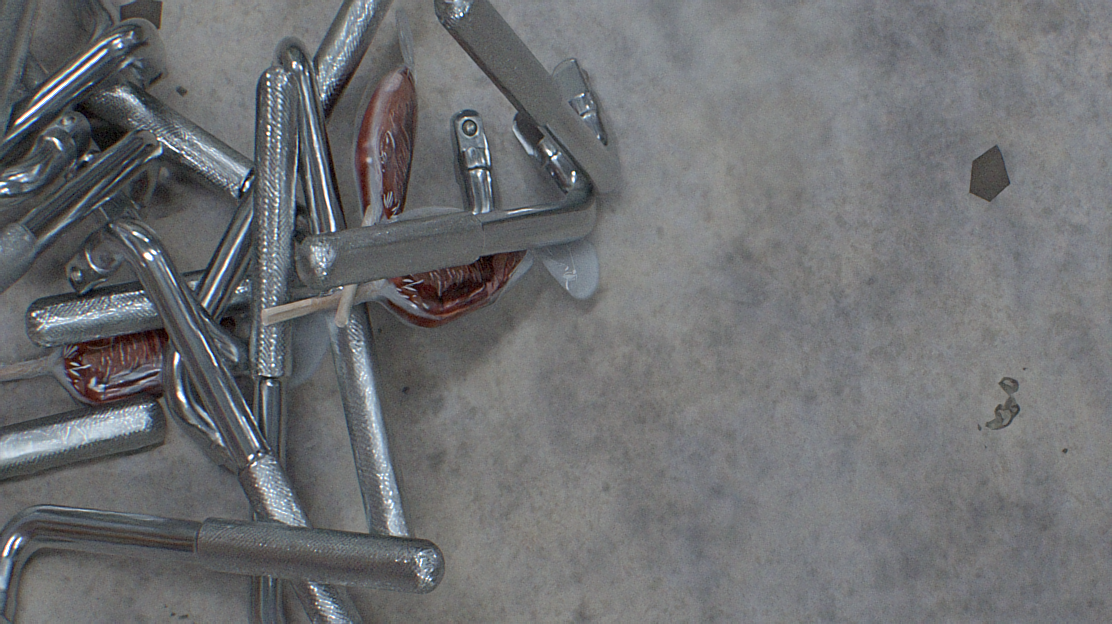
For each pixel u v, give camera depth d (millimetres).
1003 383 1289
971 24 1341
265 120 1214
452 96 1311
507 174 1301
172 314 1190
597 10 1329
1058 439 1283
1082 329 1299
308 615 1200
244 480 1194
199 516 1242
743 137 1315
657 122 1314
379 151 1224
